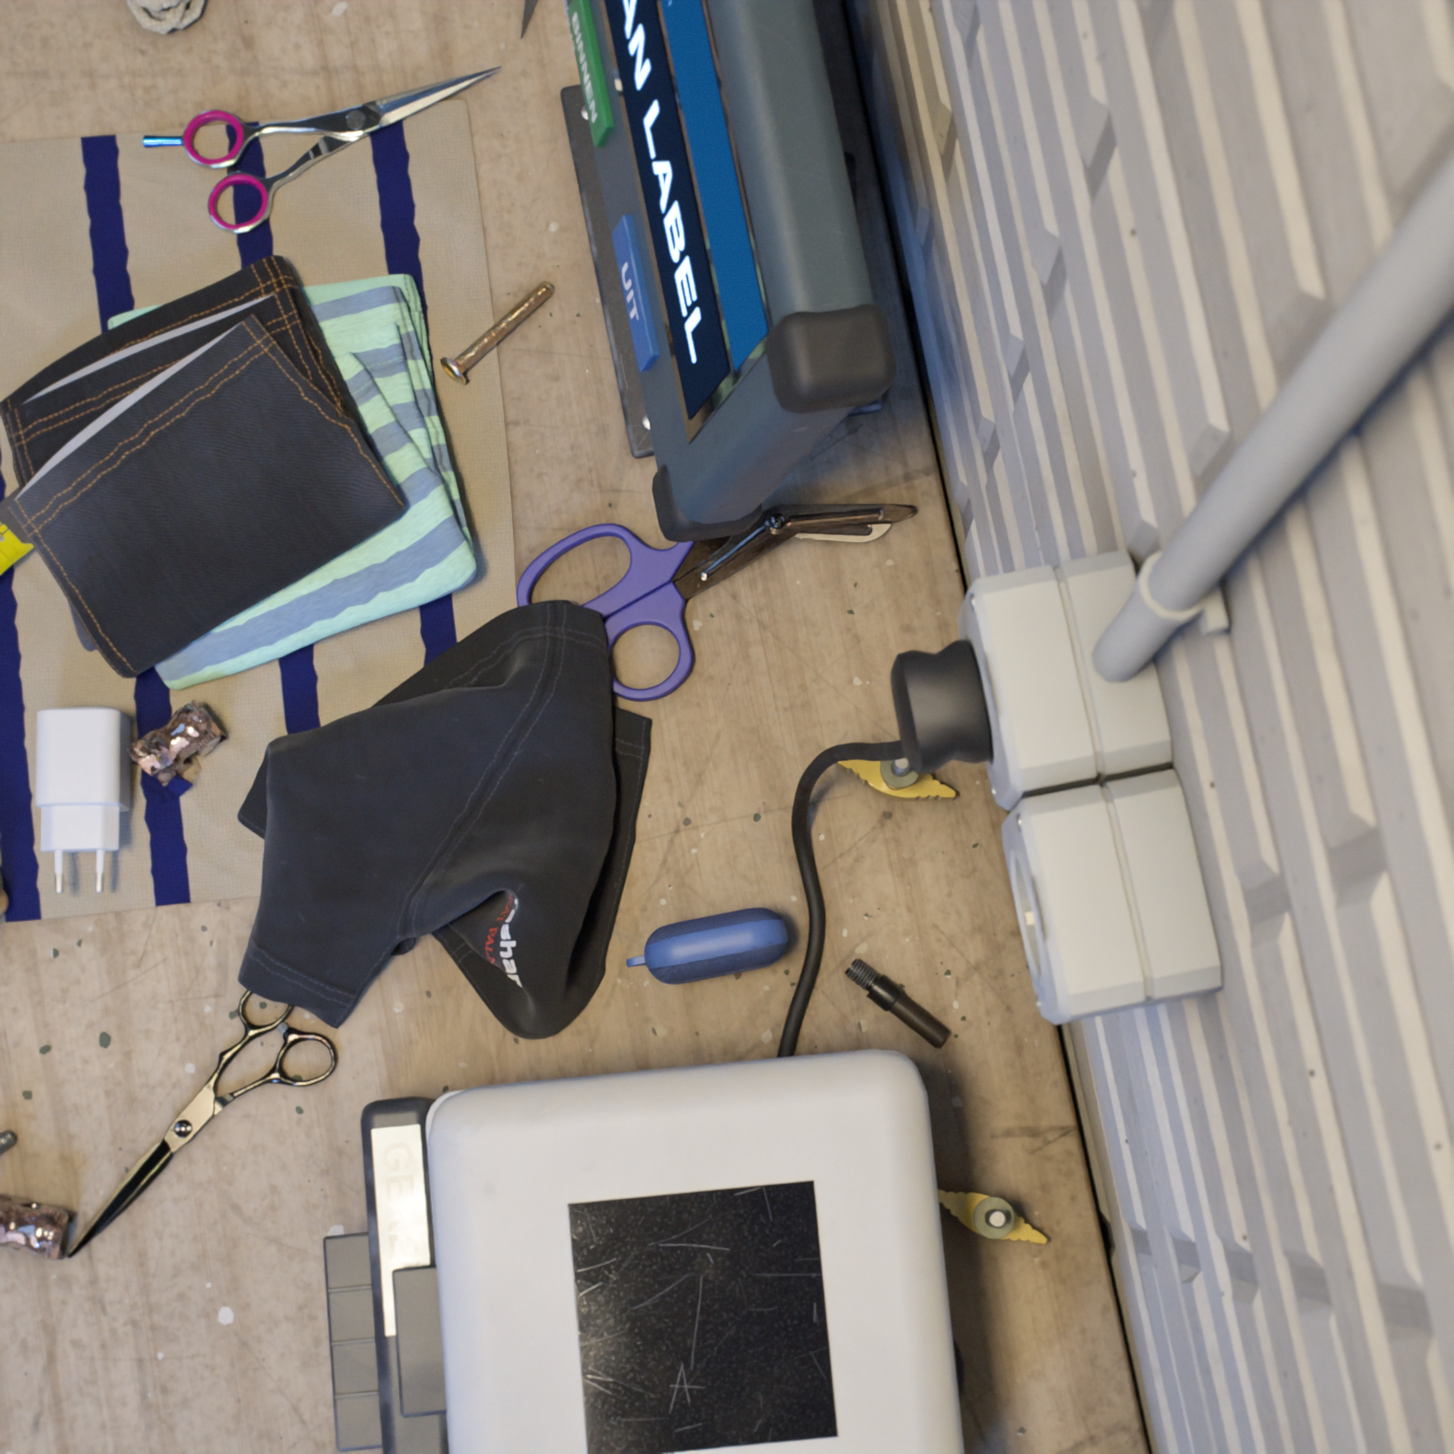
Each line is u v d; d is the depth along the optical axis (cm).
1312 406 59.7
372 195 143.0
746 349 114.6
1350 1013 76.6
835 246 110.6
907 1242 121.6
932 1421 120.7
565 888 134.0
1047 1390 135.5
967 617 97.2
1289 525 72.1
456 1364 121.5
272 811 136.7
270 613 137.4
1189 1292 114.4
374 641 140.1
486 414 141.6
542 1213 121.8
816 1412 120.5
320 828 136.2
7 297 142.4
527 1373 120.9
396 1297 125.8
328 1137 137.1
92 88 143.8
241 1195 136.8
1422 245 49.7
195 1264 136.4
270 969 136.1
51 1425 135.5
